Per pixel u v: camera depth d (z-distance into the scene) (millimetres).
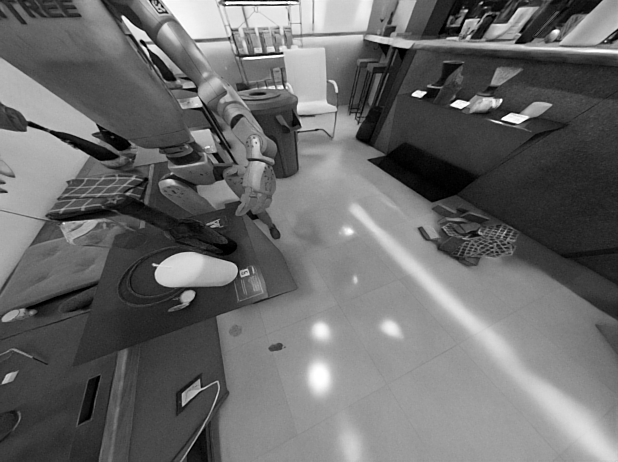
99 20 222
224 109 288
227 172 343
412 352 722
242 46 1744
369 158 1781
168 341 538
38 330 451
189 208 595
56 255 562
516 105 876
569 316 796
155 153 642
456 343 739
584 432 572
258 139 275
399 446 562
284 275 626
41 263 540
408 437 574
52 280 502
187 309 279
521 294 864
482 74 928
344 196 1394
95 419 344
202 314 273
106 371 393
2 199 632
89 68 248
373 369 690
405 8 1821
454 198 1346
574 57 662
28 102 905
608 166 734
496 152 899
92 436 330
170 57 268
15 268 574
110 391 372
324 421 602
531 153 910
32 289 486
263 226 1203
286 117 1036
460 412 608
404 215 1240
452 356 711
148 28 240
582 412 601
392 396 638
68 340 435
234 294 293
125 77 271
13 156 728
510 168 1011
